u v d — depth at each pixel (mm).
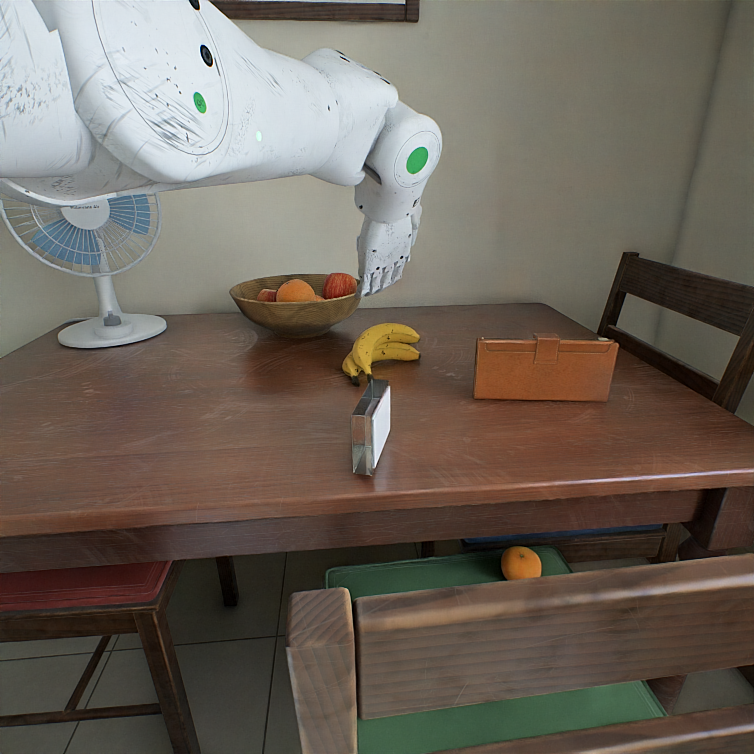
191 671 1104
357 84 387
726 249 1092
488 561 795
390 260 637
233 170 238
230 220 1126
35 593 745
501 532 594
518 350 674
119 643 1172
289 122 286
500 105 1084
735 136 1054
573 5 1022
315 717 208
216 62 212
